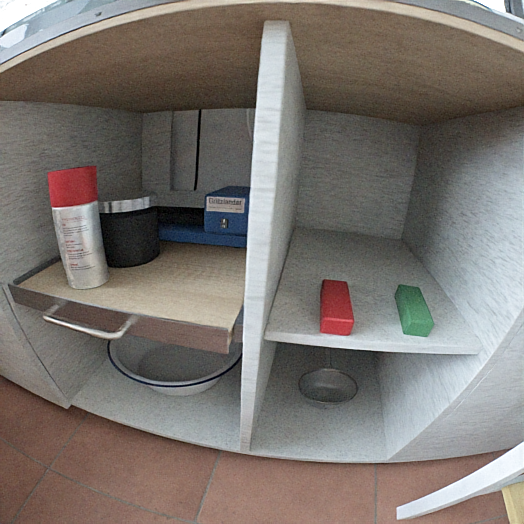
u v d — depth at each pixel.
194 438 0.459
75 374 0.518
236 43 0.184
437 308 0.352
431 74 0.192
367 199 0.632
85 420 0.523
